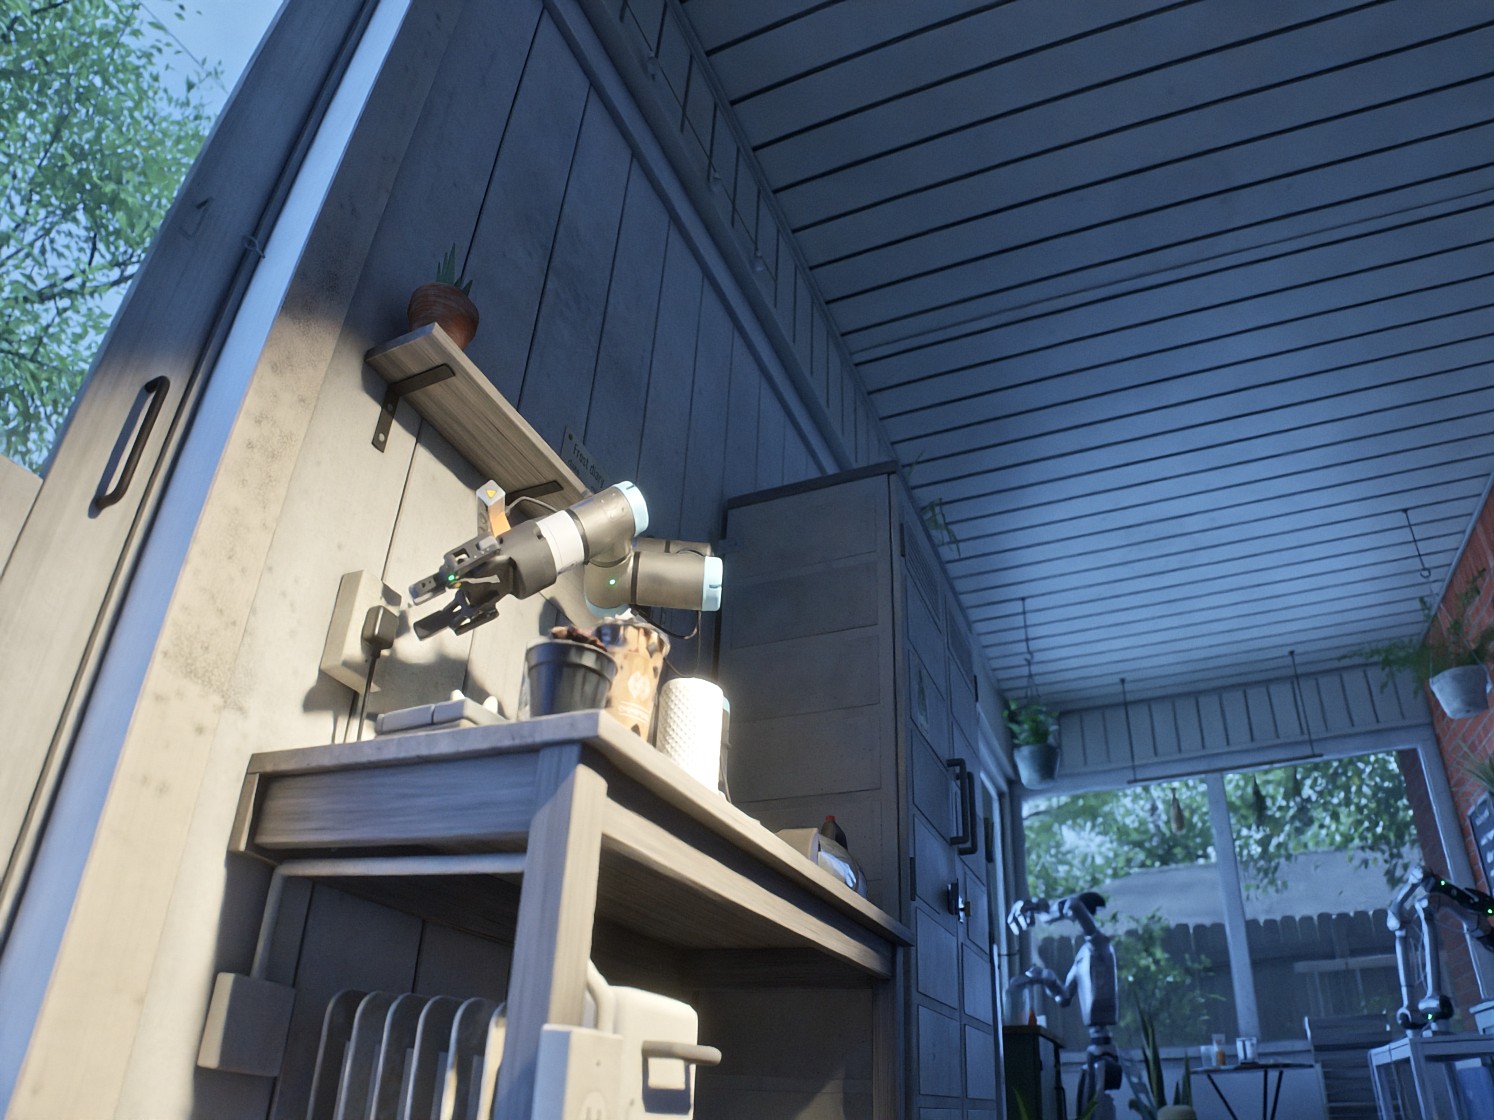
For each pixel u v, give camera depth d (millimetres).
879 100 2395
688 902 1263
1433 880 3391
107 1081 686
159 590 844
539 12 1707
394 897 1030
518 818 739
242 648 919
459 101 1424
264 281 1053
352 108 1188
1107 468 3661
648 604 1169
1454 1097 3323
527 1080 623
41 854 744
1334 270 2723
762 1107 1521
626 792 801
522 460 1316
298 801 862
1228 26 2121
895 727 1745
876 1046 1411
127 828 745
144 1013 748
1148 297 2889
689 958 1621
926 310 3021
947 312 3010
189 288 1008
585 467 1629
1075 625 4766
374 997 868
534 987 655
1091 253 2761
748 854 1017
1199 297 2870
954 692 2227
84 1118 664
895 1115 1351
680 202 2167
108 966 706
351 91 1223
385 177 1200
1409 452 3433
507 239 1504
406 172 1279
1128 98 2316
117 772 746
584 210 1769
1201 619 4658
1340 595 4392
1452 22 2042
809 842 1252
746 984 1555
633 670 937
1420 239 2589
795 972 1529
